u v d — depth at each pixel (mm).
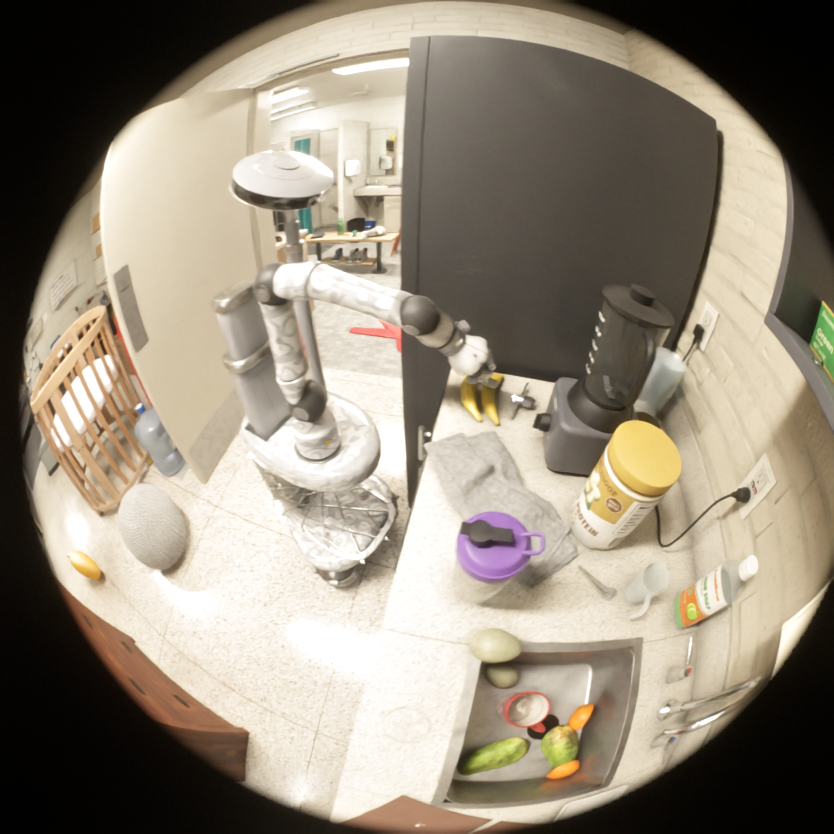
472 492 634
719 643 296
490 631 410
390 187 4356
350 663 1037
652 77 470
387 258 4085
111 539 1102
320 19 483
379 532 1283
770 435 367
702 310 643
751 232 368
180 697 508
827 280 116
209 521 1414
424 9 530
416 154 588
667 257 615
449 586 510
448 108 495
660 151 435
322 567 1130
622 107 388
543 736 380
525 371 938
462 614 474
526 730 398
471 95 463
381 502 1343
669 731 125
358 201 4625
